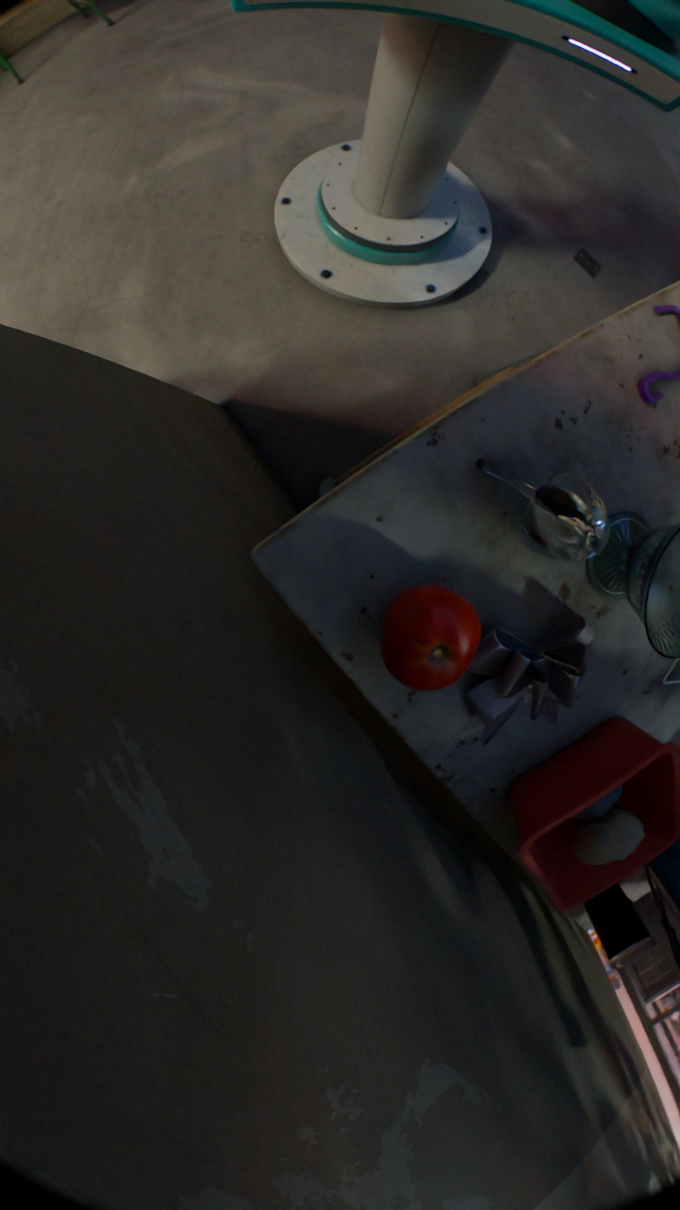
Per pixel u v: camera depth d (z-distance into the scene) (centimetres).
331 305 84.5
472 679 30.3
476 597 28.2
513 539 27.0
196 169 66.4
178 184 67.7
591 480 26.0
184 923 10.2
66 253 70.2
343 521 25.8
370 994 13.8
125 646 17.3
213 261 77.8
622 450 25.4
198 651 23.0
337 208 64.8
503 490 25.9
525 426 24.6
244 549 42.2
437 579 27.5
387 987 15.1
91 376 29.7
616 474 26.0
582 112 58.0
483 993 21.0
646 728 34.5
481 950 26.5
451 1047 13.6
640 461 25.7
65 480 19.4
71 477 20.1
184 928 10.1
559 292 84.9
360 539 26.3
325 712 34.5
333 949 14.8
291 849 18.3
